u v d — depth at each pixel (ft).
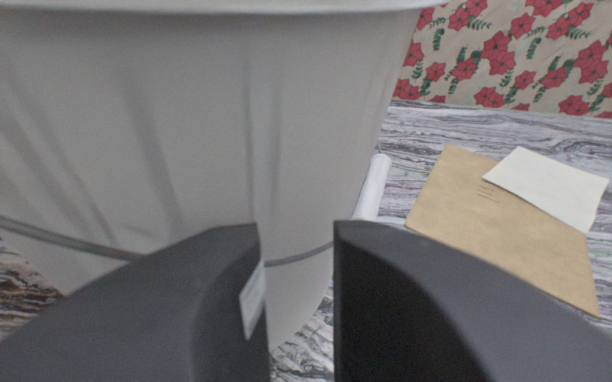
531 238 1.231
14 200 0.322
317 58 0.287
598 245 1.249
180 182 0.315
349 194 0.559
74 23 0.200
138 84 0.236
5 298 0.886
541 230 1.272
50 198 0.312
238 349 0.183
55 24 0.199
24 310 0.862
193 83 0.248
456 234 1.219
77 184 0.297
